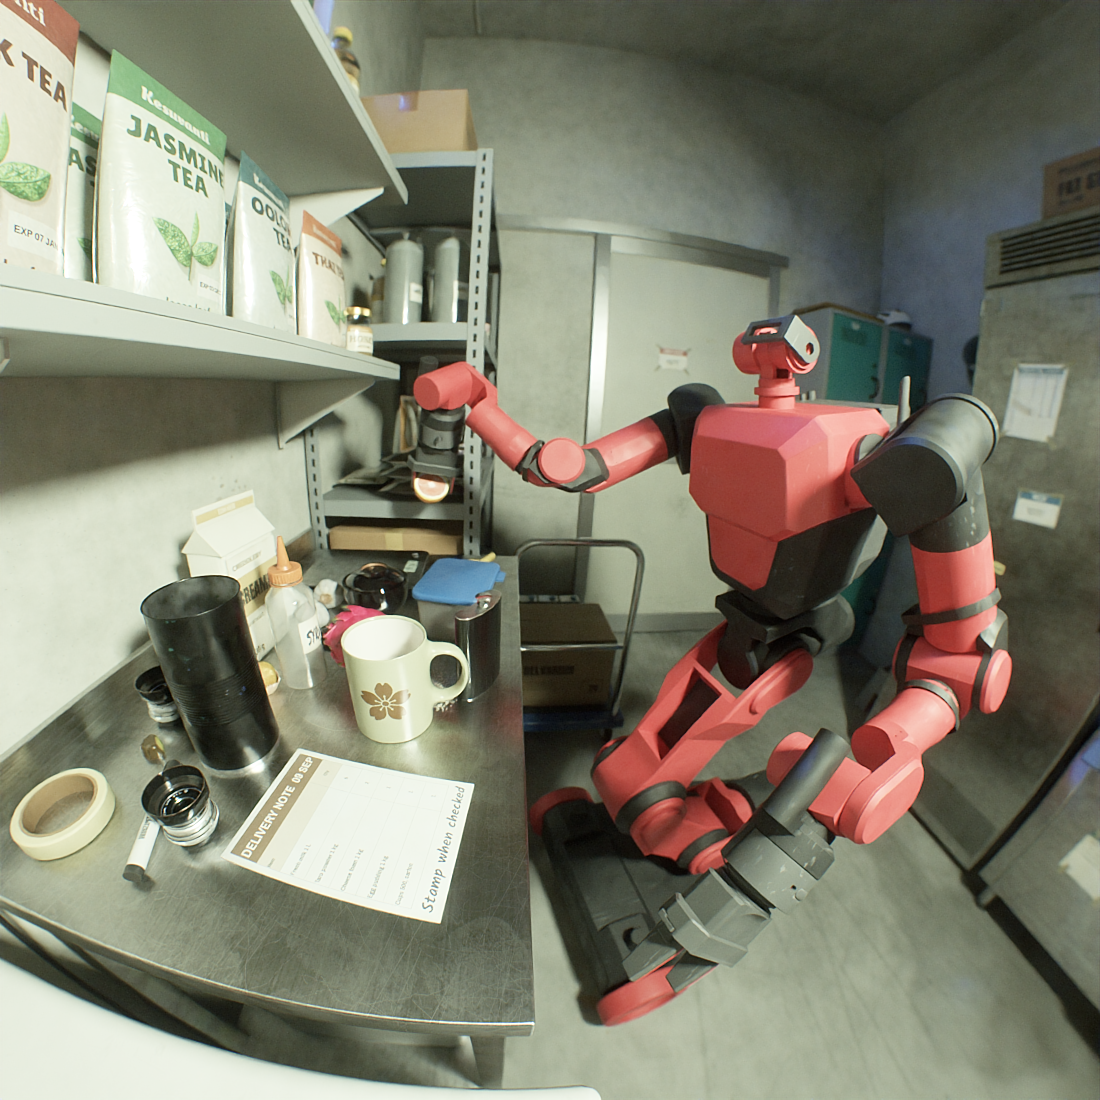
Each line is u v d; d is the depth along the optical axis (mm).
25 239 137
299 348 434
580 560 2112
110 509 402
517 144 1532
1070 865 441
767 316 1759
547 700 1426
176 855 246
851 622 646
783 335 417
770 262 1659
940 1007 449
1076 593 590
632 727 1539
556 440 671
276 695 477
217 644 319
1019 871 545
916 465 306
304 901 240
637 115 1485
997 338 774
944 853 806
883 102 1274
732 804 821
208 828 265
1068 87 581
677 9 1083
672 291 1732
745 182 1587
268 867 260
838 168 1536
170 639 291
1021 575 739
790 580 492
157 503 488
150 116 204
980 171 1018
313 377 708
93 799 250
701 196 1617
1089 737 551
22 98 107
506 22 1239
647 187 1607
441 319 930
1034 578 702
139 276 235
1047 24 542
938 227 1301
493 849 311
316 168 578
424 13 1168
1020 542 747
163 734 371
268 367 466
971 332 1253
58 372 271
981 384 847
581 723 1363
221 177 299
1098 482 545
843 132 1465
